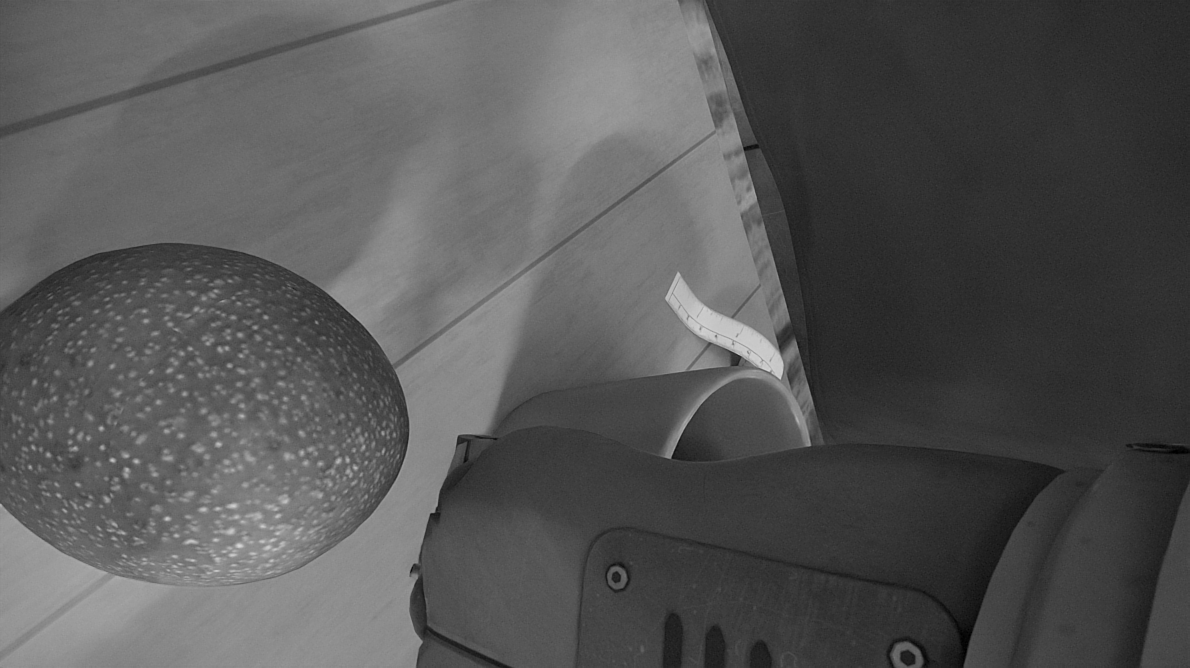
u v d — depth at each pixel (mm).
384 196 213
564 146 275
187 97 170
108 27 157
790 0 337
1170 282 321
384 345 214
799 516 67
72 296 101
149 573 102
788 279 627
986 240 366
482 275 244
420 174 223
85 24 154
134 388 92
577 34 280
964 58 312
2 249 144
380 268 213
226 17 177
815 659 58
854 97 353
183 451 93
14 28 145
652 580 71
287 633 192
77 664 155
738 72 380
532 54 261
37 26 148
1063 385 366
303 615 195
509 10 251
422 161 224
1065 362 362
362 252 208
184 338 97
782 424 238
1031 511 54
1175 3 258
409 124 220
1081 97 300
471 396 241
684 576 69
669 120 331
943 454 70
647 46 317
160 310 98
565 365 278
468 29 237
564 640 77
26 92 146
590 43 286
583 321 286
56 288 104
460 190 236
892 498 65
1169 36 267
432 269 227
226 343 99
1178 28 263
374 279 211
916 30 315
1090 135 310
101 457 91
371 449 112
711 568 68
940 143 350
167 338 96
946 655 53
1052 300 357
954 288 389
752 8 349
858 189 396
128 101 161
